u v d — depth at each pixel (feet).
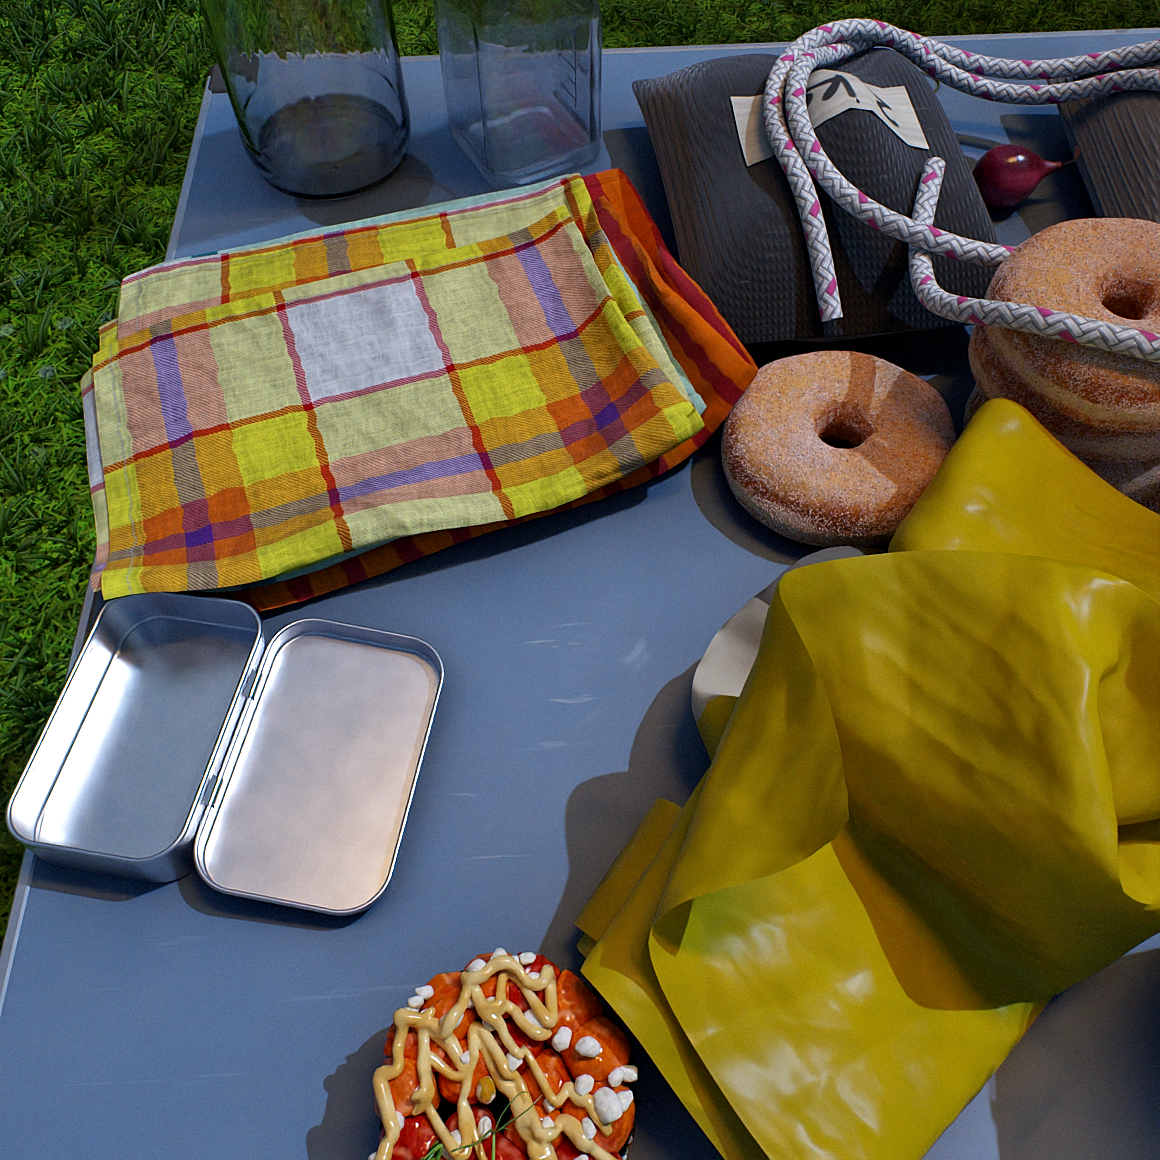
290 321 1.493
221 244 1.654
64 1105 0.990
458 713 1.209
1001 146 1.636
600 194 1.694
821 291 1.387
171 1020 1.030
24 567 3.740
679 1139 0.972
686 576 1.310
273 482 1.335
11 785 3.292
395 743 1.184
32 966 1.059
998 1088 0.993
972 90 1.692
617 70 1.908
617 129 1.811
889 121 1.458
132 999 1.041
